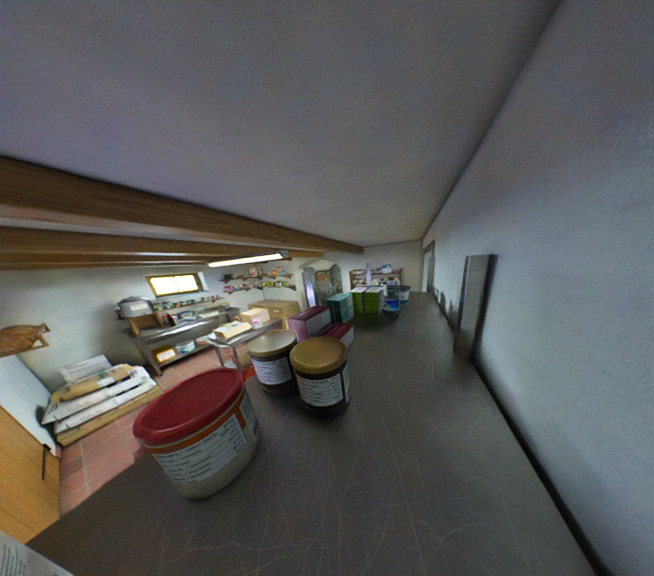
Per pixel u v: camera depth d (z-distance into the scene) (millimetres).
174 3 159
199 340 2722
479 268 310
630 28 116
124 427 1501
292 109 273
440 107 290
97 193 421
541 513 144
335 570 125
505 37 202
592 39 142
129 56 194
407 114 299
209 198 572
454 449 197
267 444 218
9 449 924
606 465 121
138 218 486
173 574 128
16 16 159
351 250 2211
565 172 163
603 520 122
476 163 398
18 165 336
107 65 200
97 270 2086
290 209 739
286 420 251
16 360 1612
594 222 135
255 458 203
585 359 138
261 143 342
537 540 131
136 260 1534
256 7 165
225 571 128
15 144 301
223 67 211
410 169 483
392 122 314
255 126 300
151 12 163
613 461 117
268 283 3867
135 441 1363
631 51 115
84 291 2008
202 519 156
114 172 398
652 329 101
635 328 108
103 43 182
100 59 194
